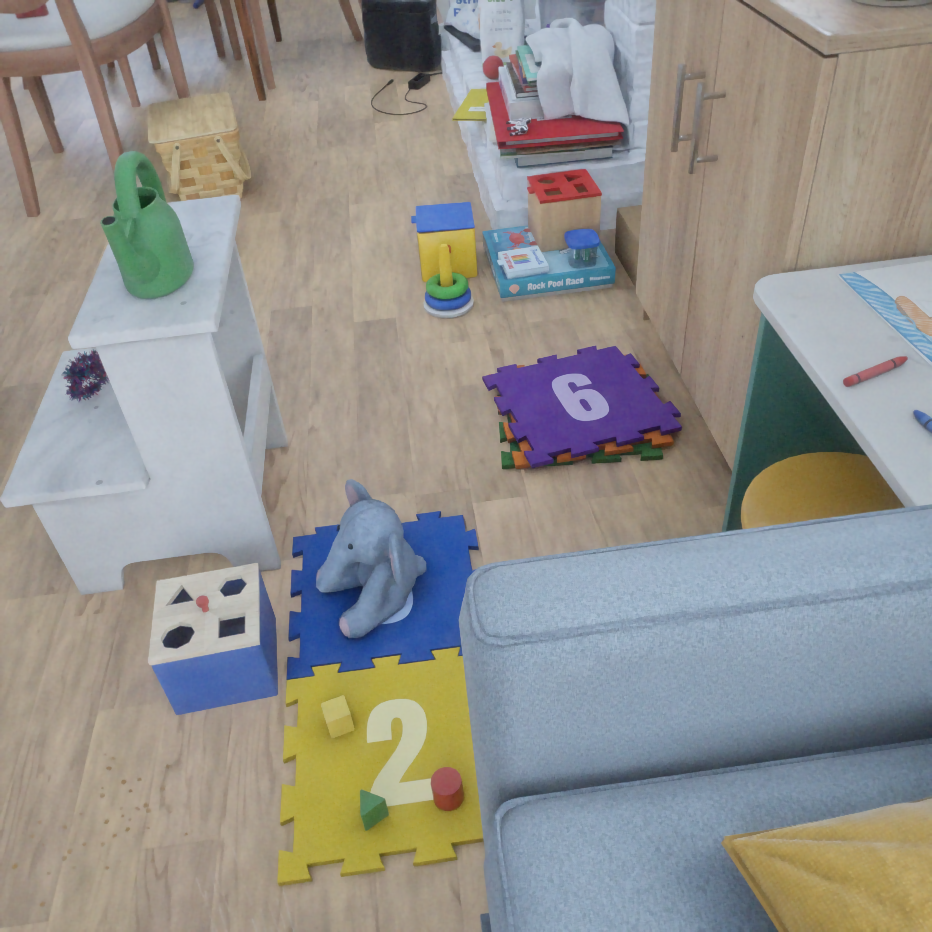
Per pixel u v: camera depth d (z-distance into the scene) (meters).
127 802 1.161
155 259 1.130
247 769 1.185
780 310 1.072
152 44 3.683
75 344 1.116
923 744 0.681
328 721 1.174
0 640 1.390
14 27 2.445
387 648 1.309
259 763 1.191
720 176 1.352
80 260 2.402
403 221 2.441
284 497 1.600
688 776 0.674
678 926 0.583
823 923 0.511
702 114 1.393
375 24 3.396
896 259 1.145
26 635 1.394
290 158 2.860
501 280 2.038
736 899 0.594
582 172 2.146
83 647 1.367
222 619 1.228
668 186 1.610
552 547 1.456
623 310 2.003
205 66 3.731
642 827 0.636
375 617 1.320
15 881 1.091
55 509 1.324
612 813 0.647
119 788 1.178
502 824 0.659
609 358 1.803
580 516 1.507
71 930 1.040
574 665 0.596
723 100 1.301
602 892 0.603
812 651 0.617
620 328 1.946
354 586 1.393
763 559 0.611
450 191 2.571
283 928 1.025
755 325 1.290
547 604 0.597
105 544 1.382
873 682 0.652
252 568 1.290
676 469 1.580
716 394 1.496
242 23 3.144
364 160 2.801
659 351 1.867
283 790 1.146
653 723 0.655
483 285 2.136
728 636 0.597
